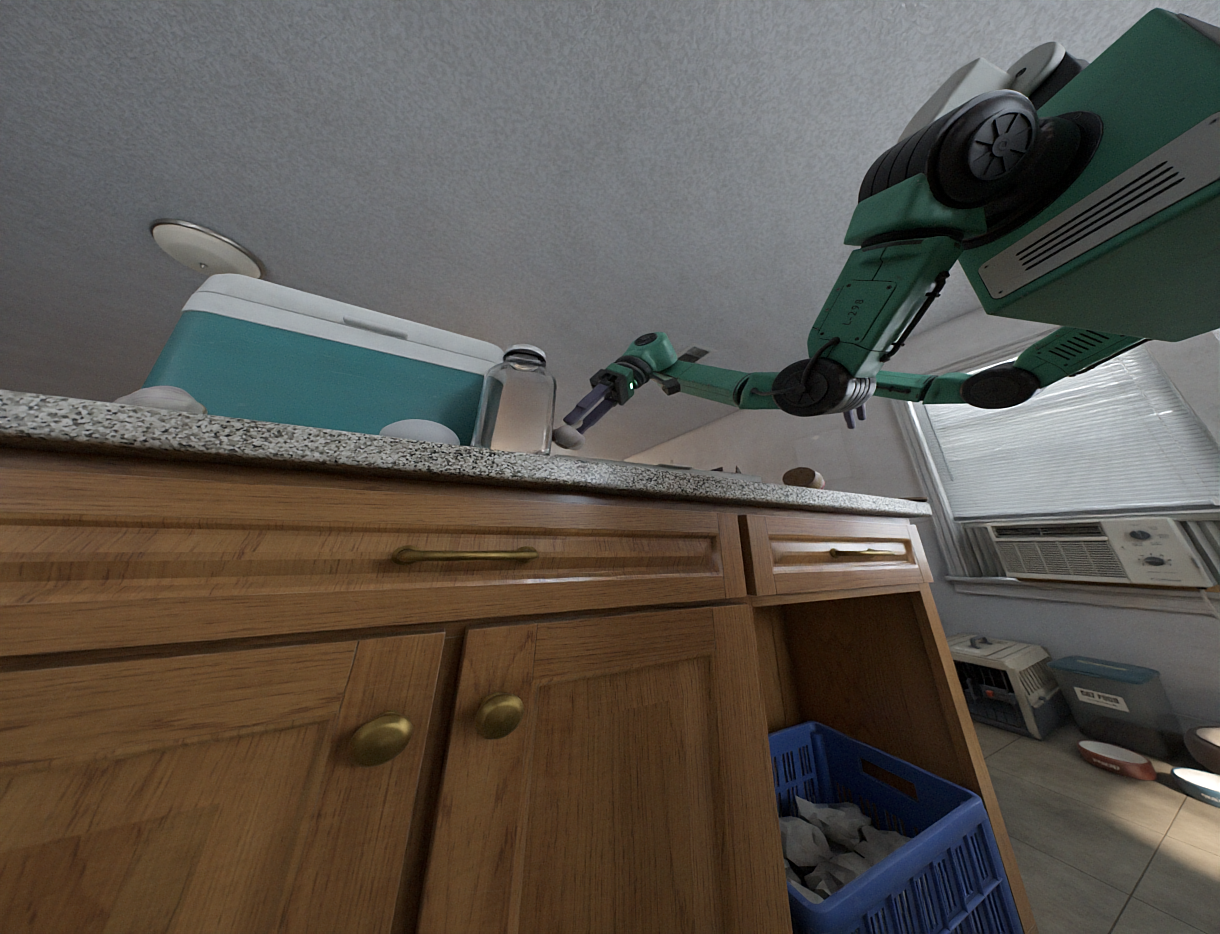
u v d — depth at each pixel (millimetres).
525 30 882
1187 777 935
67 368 2610
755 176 1225
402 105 1034
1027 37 888
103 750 192
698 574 410
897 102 1019
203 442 237
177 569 229
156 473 251
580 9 847
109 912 177
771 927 313
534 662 301
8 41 907
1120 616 1330
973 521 1753
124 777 195
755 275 1672
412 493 303
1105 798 879
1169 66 237
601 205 1334
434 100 1022
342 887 212
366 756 214
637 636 350
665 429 3883
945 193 285
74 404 216
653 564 393
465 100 1021
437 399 475
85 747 189
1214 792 855
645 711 329
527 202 1324
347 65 948
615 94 1005
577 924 256
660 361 586
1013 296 310
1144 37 249
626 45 907
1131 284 290
